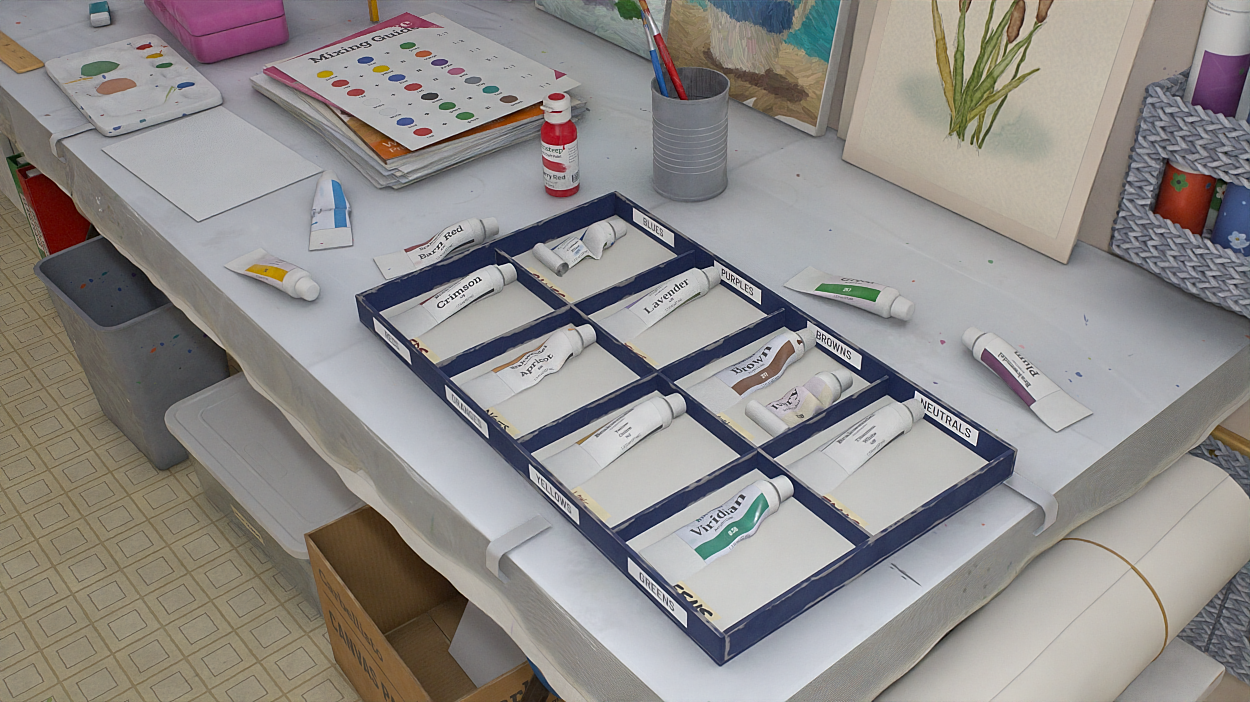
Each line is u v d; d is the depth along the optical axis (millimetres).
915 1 1174
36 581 1869
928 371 1007
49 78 1491
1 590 1857
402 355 1026
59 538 1939
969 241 1157
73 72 1487
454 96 1351
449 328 1064
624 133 1342
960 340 1038
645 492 900
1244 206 963
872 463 917
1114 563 945
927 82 1184
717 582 830
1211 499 1002
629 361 1008
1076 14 1059
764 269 1129
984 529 868
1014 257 1134
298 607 1816
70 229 2325
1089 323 1053
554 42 1535
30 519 1974
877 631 803
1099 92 1059
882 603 817
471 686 1692
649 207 1220
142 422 1982
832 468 908
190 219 1225
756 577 833
